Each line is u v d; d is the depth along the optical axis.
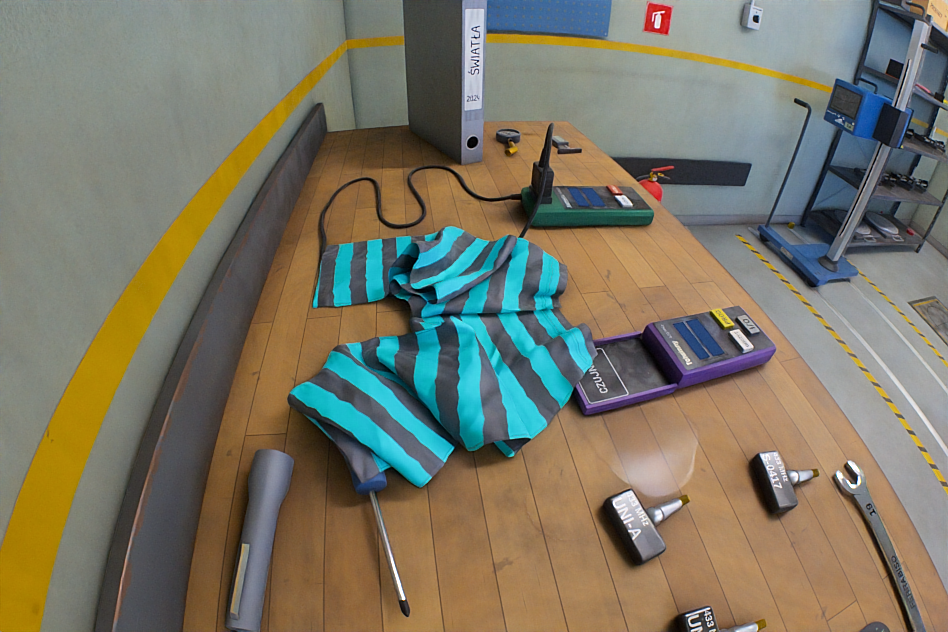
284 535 0.278
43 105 0.159
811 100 1.922
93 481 0.191
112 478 0.210
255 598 0.223
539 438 0.351
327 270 0.527
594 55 1.712
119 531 0.193
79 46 0.180
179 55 0.319
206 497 0.294
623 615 0.234
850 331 1.694
